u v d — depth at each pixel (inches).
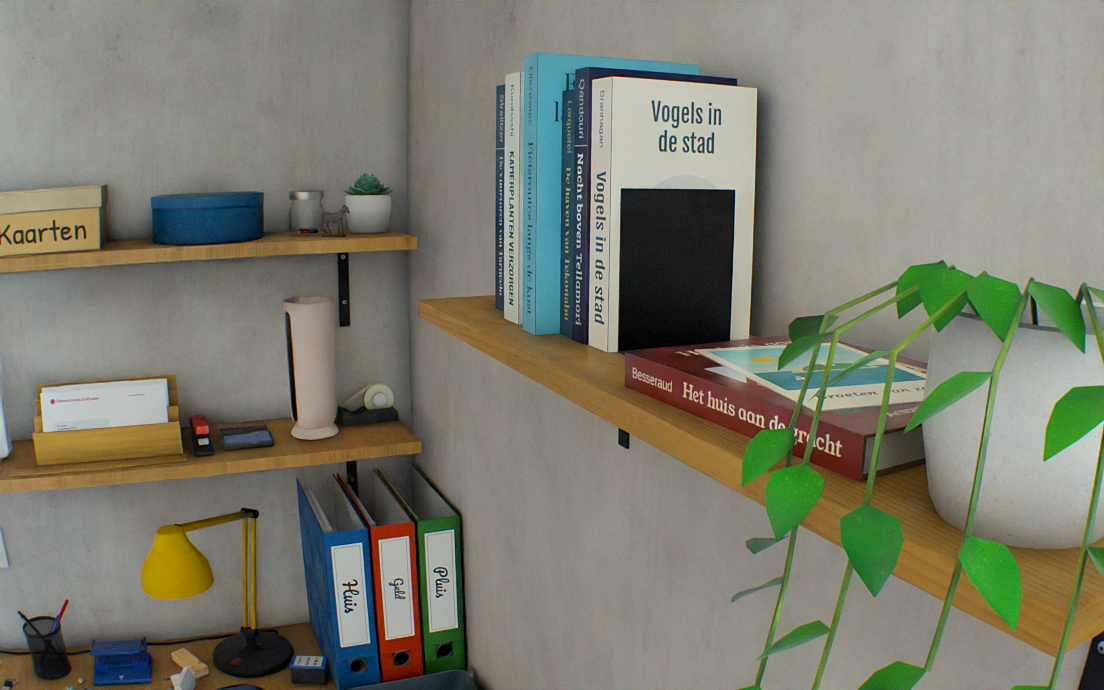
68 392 52.58
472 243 53.01
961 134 20.49
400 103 64.23
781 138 26.86
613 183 25.12
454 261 56.32
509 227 30.48
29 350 55.07
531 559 48.07
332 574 55.21
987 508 12.31
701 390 19.22
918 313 22.35
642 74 26.34
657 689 36.22
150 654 59.58
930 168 21.54
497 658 54.81
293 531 66.02
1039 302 10.92
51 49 52.20
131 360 58.63
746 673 30.27
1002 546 10.05
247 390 62.80
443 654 63.51
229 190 59.86
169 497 61.31
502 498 51.45
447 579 58.87
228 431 60.16
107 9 53.50
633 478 36.99
